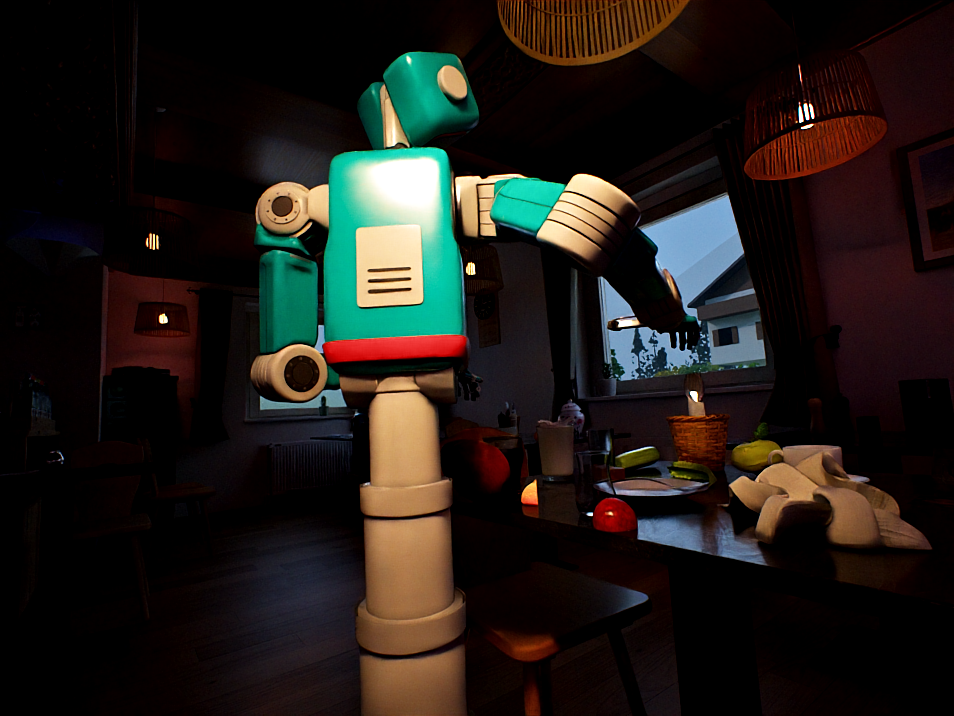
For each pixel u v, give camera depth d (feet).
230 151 10.181
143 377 13.375
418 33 7.314
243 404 16.447
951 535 1.670
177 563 10.666
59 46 6.470
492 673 5.474
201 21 6.888
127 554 11.687
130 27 6.244
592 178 1.493
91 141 8.656
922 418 5.084
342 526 13.500
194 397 15.614
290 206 2.103
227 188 11.754
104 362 13.389
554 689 5.097
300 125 8.652
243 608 7.827
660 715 4.578
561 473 3.420
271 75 7.618
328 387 2.256
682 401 8.968
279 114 8.313
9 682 5.787
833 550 1.578
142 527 7.635
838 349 7.010
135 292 15.001
